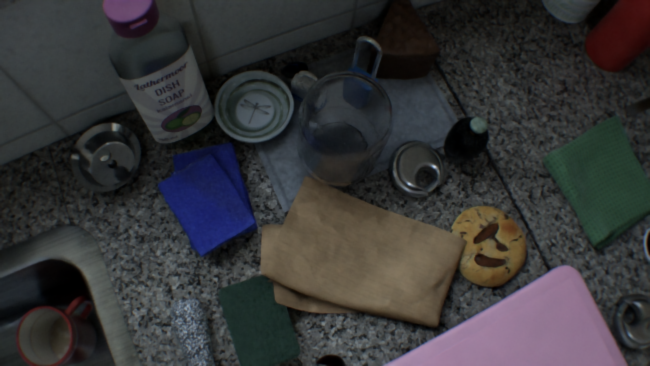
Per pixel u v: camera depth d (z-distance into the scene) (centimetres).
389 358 54.9
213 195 55.7
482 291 57.5
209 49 58.3
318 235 57.2
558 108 65.1
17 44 43.0
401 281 55.4
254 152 61.4
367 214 58.6
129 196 59.2
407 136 62.6
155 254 57.3
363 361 54.7
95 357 68.7
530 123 64.2
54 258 56.6
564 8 67.5
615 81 67.0
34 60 46.1
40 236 57.1
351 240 57.5
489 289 57.6
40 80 49.3
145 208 58.8
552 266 58.6
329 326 55.7
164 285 56.3
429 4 70.0
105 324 54.4
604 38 63.4
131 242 57.6
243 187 57.2
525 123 64.2
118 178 59.4
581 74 67.0
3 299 62.3
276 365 54.2
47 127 57.5
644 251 59.6
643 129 64.9
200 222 54.7
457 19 68.6
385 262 56.8
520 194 61.2
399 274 55.9
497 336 46.2
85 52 48.8
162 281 56.4
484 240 57.4
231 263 57.4
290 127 62.3
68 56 48.1
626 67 67.8
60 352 68.2
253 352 51.5
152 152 60.9
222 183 56.1
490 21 68.8
